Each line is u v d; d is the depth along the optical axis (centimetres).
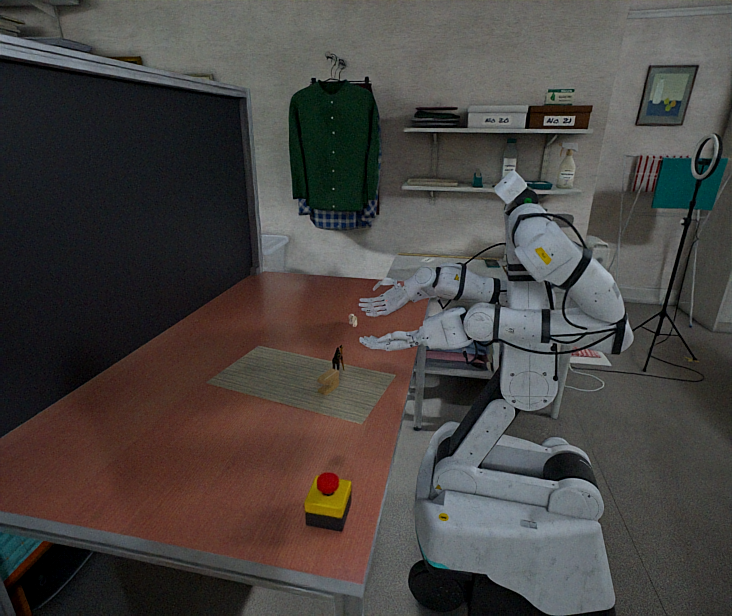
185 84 148.4
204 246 174.8
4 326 98.9
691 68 340.0
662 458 211.7
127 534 76.4
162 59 256.5
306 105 227.9
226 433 102.3
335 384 119.6
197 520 79.2
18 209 99.9
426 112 231.0
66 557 148.9
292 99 228.7
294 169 240.5
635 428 233.2
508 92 231.0
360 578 69.1
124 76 122.0
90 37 259.6
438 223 261.4
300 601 145.7
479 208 254.2
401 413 110.3
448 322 113.4
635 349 319.5
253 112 257.9
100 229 123.0
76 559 152.9
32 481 87.9
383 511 181.0
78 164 114.3
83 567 156.9
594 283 94.8
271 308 175.3
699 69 340.9
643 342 330.4
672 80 344.8
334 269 283.3
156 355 137.7
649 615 142.9
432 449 167.0
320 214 254.3
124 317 134.8
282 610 143.0
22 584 137.3
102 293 125.5
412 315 169.6
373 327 158.9
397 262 252.2
